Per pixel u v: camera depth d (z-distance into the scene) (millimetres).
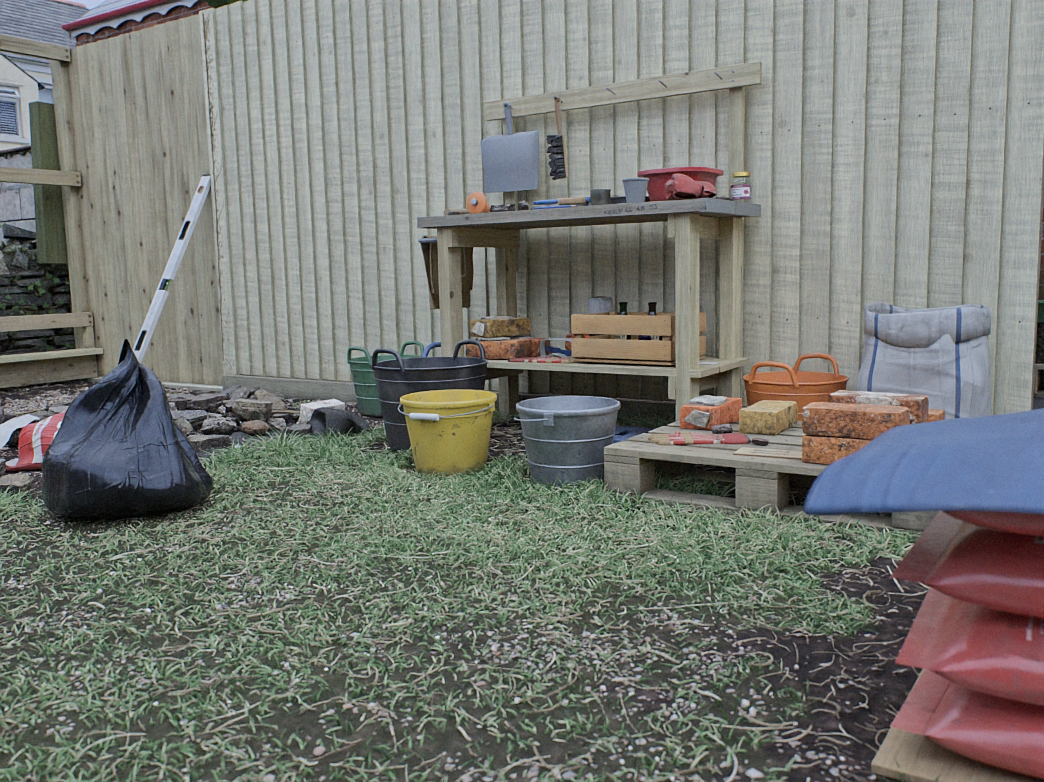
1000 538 1034
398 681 1325
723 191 3188
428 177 3894
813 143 2999
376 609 1609
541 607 1616
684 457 2233
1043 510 865
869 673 1333
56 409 3479
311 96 4202
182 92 4750
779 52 3025
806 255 3059
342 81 4089
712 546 1950
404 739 1166
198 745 1155
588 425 2411
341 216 4181
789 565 1800
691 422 2566
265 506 2357
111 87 5073
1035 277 2690
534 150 3460
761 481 2133
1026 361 2731
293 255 4390
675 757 1099
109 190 5181
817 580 1700
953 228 2797
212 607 1660
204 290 4843
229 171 4573
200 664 1404
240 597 1690
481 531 2106
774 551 1863
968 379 2475
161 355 5116
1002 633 1010
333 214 4218
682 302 2804
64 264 5533
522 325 3407
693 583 1687
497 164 3542
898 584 1664
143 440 2264
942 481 951
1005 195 2718
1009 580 982
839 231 2990
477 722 1212
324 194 4221
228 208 4617
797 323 3093
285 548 1971
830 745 1137
